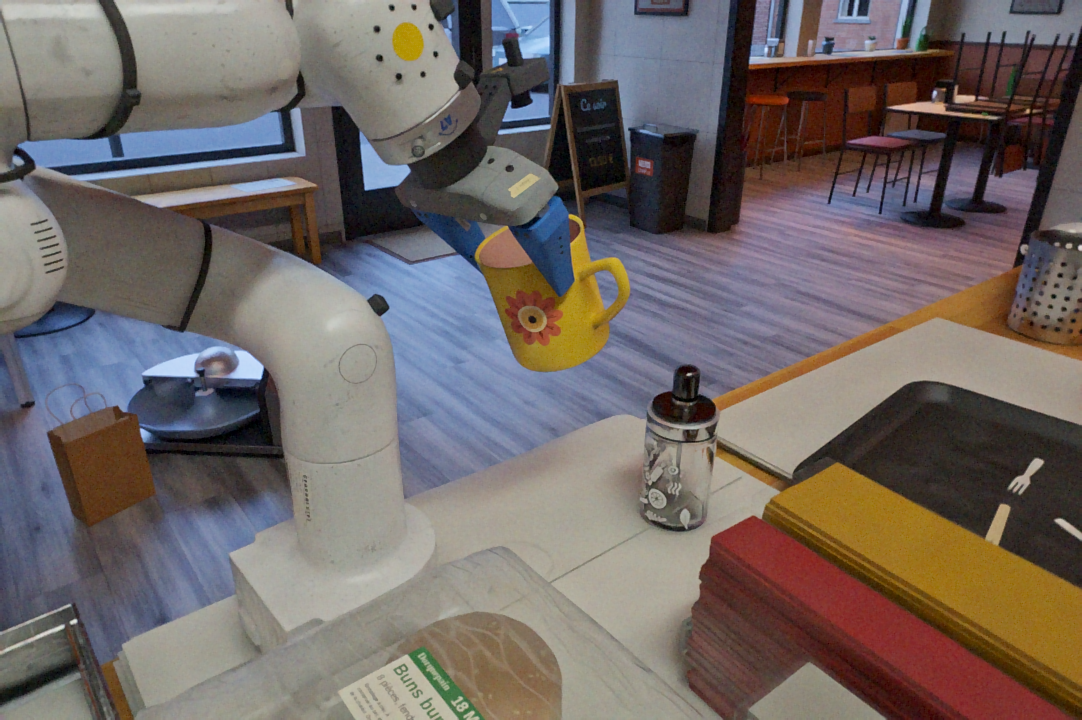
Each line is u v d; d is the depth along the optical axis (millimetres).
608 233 4973
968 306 1296
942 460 810
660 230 4947
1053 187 3385
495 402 2858
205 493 2319
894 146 5309
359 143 4624
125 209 492
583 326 585
